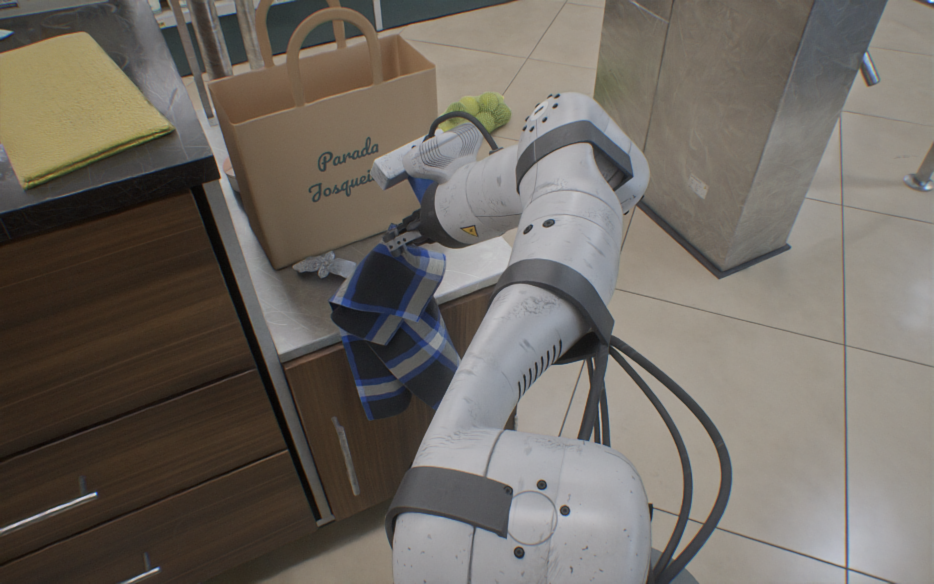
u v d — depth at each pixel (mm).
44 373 735
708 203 1789
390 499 1395
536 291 378
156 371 807
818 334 1692
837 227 1984
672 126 1815
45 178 631
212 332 808
